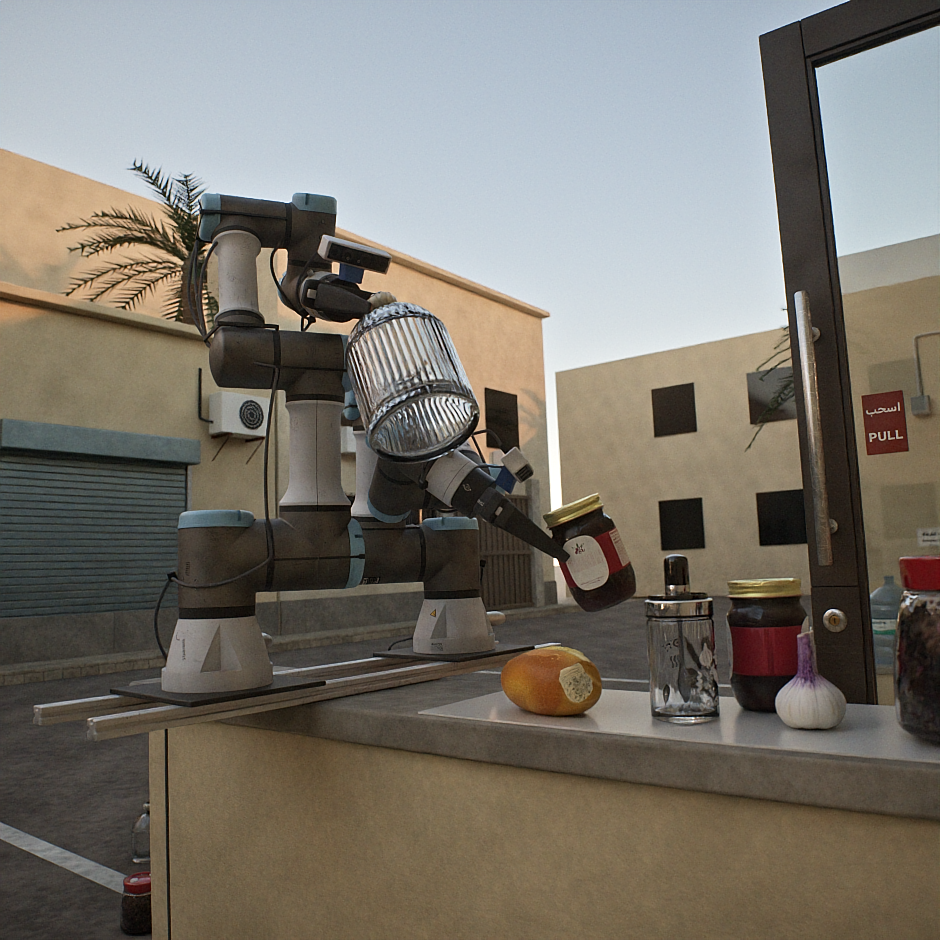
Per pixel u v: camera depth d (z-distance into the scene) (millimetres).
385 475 1055
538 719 817
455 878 849
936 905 581
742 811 674
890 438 1451
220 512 954
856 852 618
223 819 1090
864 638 1441
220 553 947
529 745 783
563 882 771
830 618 1469
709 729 734
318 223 1104
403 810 899
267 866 1030
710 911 683
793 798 631
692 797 701
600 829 752
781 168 1586
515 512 949
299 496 1001
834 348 1503
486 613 1295
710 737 701
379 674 1065
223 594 942
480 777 839
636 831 730
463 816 848
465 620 1244
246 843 1058
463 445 1175
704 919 686
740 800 676
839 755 623
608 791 750
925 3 1439
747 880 667
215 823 1100
